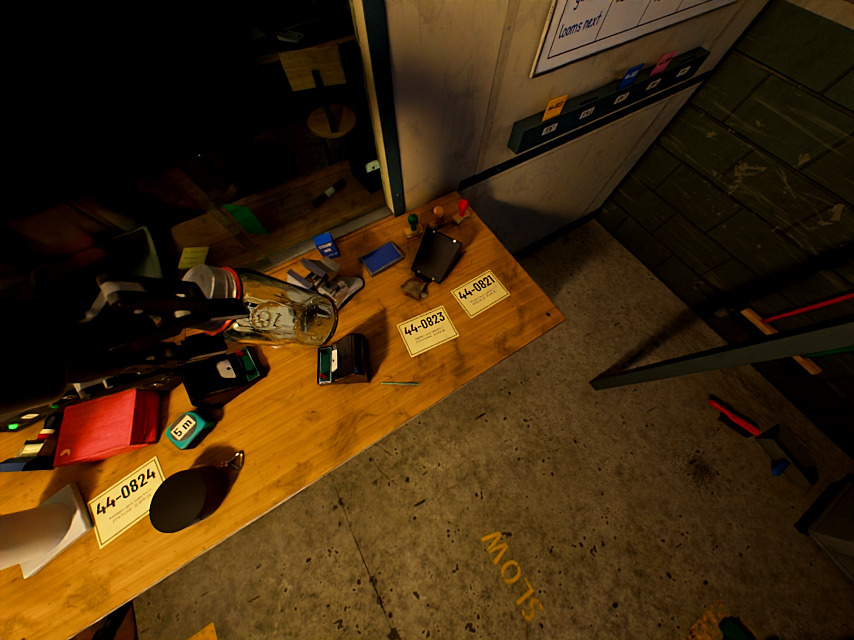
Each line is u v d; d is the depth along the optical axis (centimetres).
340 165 93.9
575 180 135.3
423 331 70.4
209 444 59.6
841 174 104.5
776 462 141.3
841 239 111.9
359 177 89.1
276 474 57.6
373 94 54.6
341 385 65.0
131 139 198.1
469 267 78.4
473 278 77.0
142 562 51.6
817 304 122.3
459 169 84.2
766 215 127.0
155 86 183.5
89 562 51.5
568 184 134.8
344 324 71.1
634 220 180.2
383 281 76.2
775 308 140.4
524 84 70.9
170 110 196.6
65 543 51.4
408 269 77.9
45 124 155.6
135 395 57.6
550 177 119.2
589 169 133.6
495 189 103.9
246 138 234.8
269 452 59.2
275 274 76.6
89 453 53.2
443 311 72.7
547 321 72.2
